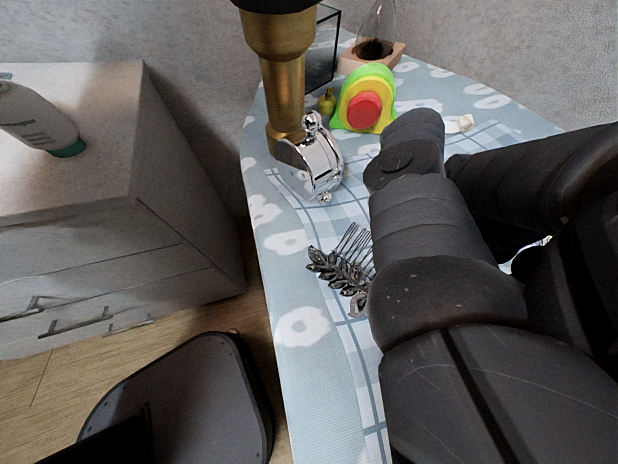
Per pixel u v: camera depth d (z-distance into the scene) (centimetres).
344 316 16.9
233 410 63.6
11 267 41.9
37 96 31.6
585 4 28.7
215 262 67.6
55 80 48.0
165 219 43.6
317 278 18.6
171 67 56.9
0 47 50.2
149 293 68.7
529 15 32.8
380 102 24.3
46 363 94.1
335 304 17.4
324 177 18.4
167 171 50.7
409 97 32.4
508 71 35.5
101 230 38.7
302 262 19.5
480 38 38.3
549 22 31.2
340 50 40.8
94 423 64.2
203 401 64.9
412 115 5.0
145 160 42.5
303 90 21.2
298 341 16.2
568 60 30.2
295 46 16.7
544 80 32.2
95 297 61.1
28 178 34.0
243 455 59.3
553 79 31.5
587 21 28.6
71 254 42.5
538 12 32.0
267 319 98.3
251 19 15.8
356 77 24.1
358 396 14.5
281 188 23.9
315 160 17.4
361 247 20.0
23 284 47.3
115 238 41.5
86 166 35.2
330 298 17.7
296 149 17.1
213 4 50.0
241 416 62.9
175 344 94.7
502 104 30.3
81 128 40.2
